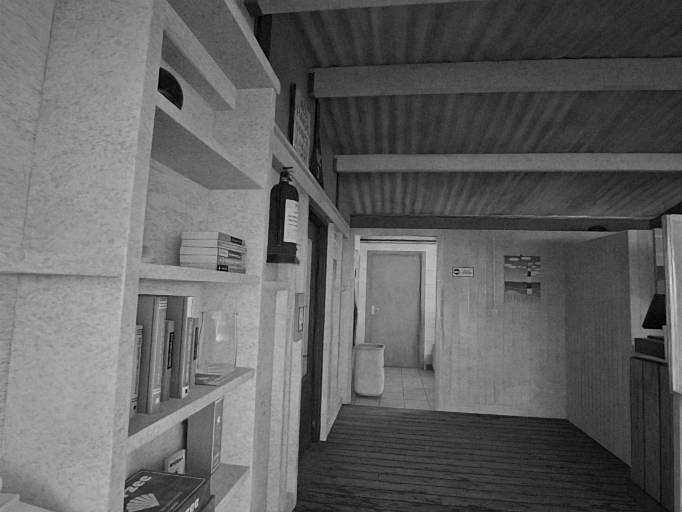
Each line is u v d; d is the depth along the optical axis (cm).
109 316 59.7
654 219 457.5
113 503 57.9
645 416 238.6
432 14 194.5
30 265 44.6
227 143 130.0
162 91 101.7
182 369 85.5
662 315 243.4
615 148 336.1
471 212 492.1
